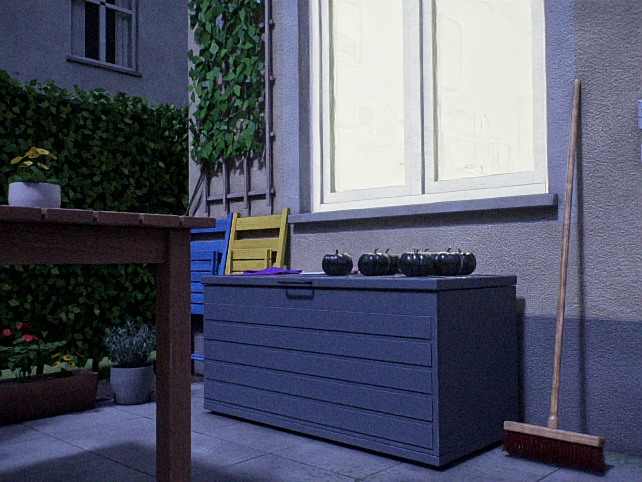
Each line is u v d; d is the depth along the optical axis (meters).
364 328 2.183
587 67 2.282
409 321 2.056
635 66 2.173
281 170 3.358
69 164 3.535
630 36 2.186
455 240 2.637
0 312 3.248
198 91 3.726
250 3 3.436
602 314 2.232
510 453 2.180
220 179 3.709
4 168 3.244
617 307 2.199
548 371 2.353
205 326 2.791
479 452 2.193
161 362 1.196
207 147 3.673
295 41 3.302
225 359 2.693
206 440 2.371
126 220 1.065
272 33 3.424
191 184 3.902
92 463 2.114
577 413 2.279
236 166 3.611
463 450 2.084
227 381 2.681
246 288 2.614
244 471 2.016
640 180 2.156
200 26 3.789
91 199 3.569
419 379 2.026
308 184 3.320
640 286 2.150
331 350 2.284
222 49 3.642
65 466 2.086
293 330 2.423
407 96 2.961
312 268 3.192
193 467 2.060
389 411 2.105
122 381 2.953
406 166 2.958
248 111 3.548
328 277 2.294
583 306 2.277
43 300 3.409
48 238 1.025
